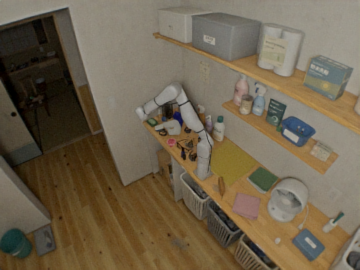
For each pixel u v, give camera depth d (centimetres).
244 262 161.7
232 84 154.5
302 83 89.7
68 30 223.5
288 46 87.0
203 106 199.5
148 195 237.8
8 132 243.1
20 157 270.6
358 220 101.1
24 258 173.8
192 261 178.6
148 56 175.5
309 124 112.1
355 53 76.5
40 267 168.7
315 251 99.4
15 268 164.5
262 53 99.3
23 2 102.1
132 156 229.9
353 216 103.6
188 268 173.6
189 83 203.7
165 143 183.3
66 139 317.6
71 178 257.8
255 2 108.4
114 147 208.0
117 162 221.4
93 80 158.5
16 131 249.5
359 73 78.4
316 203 126.3
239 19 111.6
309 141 111.1
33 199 189.0
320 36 87.1
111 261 178.7
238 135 172.5
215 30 109.6
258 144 156.1
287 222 121.3
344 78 72.2
